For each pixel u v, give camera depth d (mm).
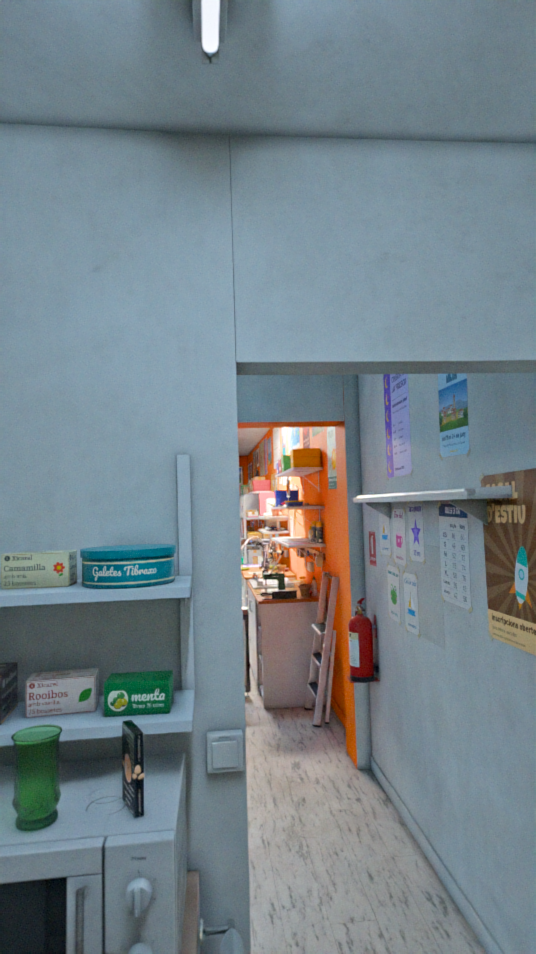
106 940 1009
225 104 1405
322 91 1372
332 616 4850
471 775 2511
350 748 4197
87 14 1151
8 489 1419
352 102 1412
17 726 1224
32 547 1419
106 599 1216
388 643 3596
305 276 1519
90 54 1248
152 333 1471
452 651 2661
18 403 1430
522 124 1520
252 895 2783
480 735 2415
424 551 2963
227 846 1435
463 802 2600
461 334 1556
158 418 1464
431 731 2943
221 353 1487
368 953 2419
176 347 1476
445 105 1436
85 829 1064
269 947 2464
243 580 7345
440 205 1566
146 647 1436
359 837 3226
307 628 5335
